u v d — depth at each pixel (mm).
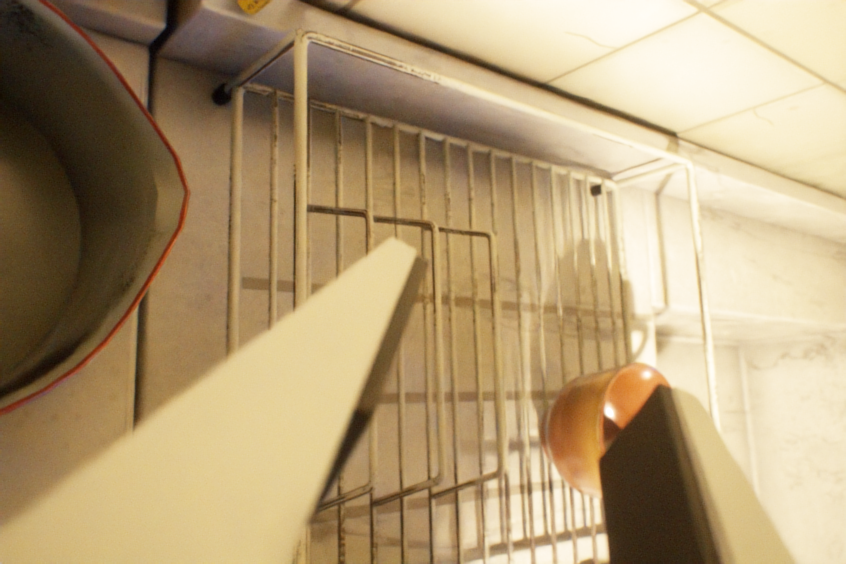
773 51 433
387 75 396
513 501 473
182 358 352
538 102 460
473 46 414
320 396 55
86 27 334
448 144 452
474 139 496
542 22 389
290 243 400
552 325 525
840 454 912
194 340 357
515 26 393
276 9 347
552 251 538
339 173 396
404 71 357
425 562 422
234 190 357
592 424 406
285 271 395
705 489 72
